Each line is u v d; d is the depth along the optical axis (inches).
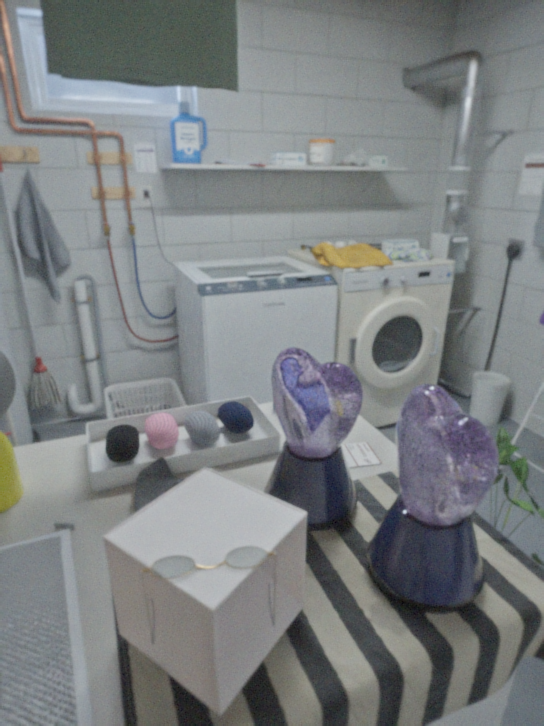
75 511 28.78
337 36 104.27
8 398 26.91
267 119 104.99
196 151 95.31
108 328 108.31
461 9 111.03
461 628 21.32
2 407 26.63
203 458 32.61
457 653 20.55
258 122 104.50
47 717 17.84
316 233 119.29
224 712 18.00
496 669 22.14
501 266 110.55
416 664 19.86
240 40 97.42
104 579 23.96
